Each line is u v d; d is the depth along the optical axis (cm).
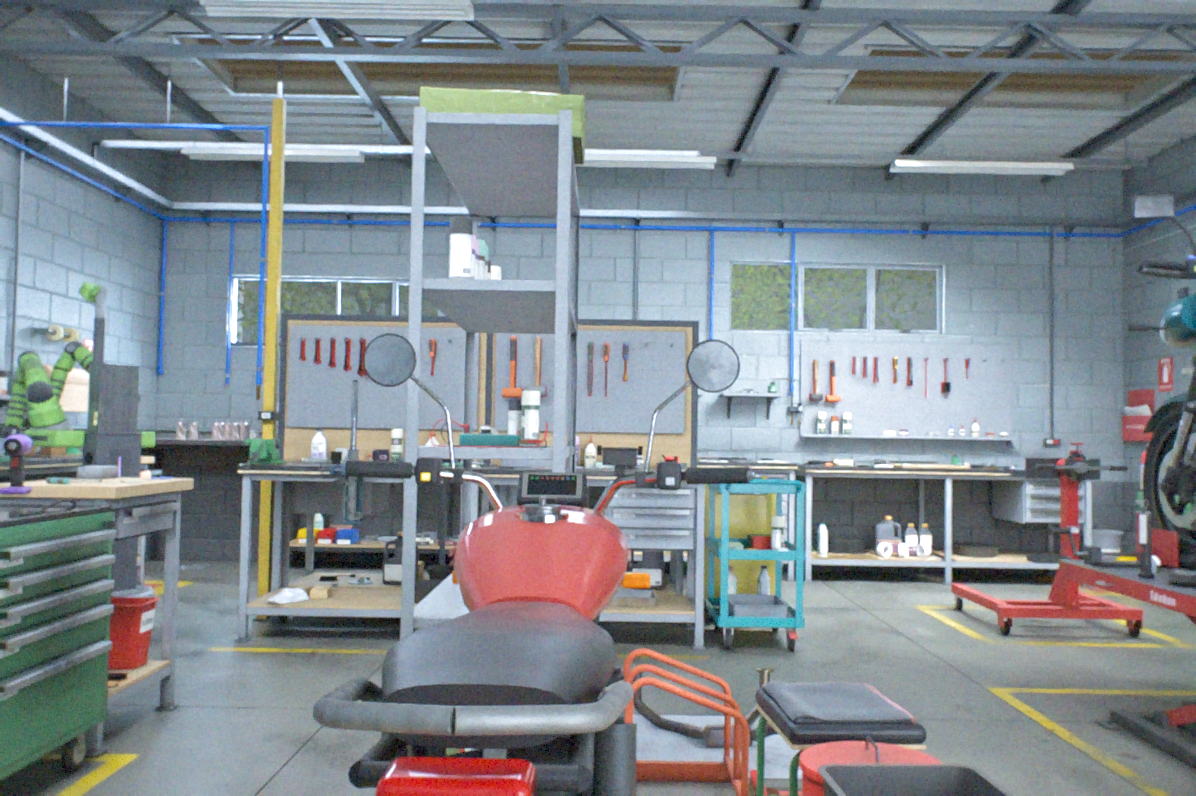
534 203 383.6
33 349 669.5
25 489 316.5
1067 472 570.2
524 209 394.0
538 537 165.5
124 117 760.9
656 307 858.4
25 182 656.3
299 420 584.5
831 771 199.1
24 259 656.6
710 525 582.5
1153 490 419.2
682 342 586.7
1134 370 839.8
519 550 161.2
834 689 269.5
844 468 777.3
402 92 702.0
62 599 294.9
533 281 284.7
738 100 702.3
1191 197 751.5
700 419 854.5
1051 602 604.4
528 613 133.6
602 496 198.7
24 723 282.5
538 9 525.6
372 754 83.1
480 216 861.6
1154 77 666.5
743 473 189.3
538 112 308.9
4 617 272.1
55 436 482.3
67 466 585.2
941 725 389.4
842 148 808.6
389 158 861.1
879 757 215.3
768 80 658.0
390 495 851.4
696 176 863.2
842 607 662.8
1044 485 781.4
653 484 195.8
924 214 862.4
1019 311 859.1
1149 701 431.7
